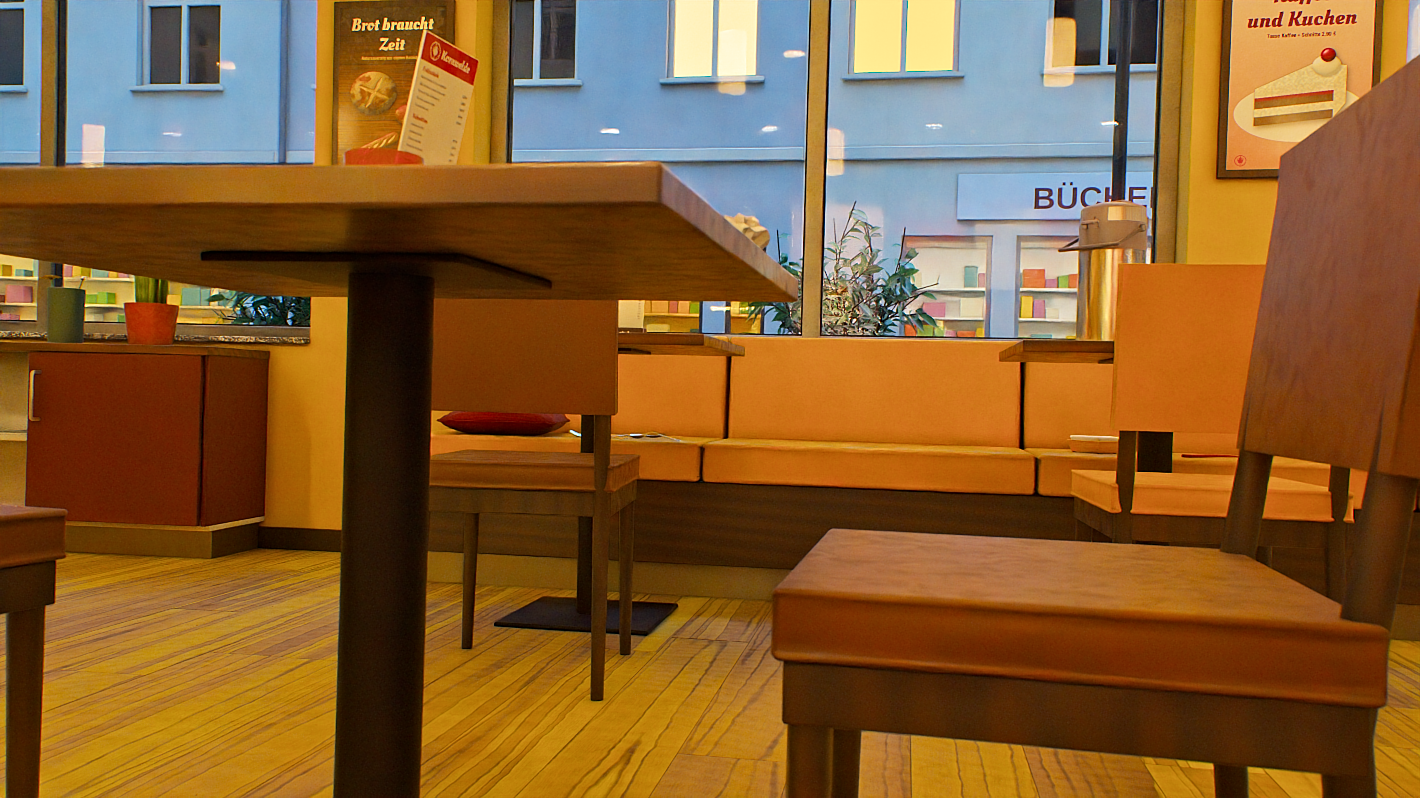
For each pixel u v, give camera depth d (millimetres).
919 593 861
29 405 3932
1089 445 3377
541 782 1788
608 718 2143
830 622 861
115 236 930
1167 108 3863
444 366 2251
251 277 1255
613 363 2229
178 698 2222
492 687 2344
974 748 2023
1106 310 2928
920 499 3295
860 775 1860
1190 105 3717
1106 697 827
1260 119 3643
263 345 4244
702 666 2568
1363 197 911
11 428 4402
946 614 843
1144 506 2127
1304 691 796
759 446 3350
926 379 3737
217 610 3075
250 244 955
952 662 842
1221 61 3666
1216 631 806
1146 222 2969
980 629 836
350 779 1078
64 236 941
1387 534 795
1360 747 794
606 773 1836
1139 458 2851
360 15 4159
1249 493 1148
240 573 3673
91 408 3940
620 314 3090
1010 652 832
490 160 4266
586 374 2234
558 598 3291
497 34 4263
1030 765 1939
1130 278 2065
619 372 3912
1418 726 2272
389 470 1076
